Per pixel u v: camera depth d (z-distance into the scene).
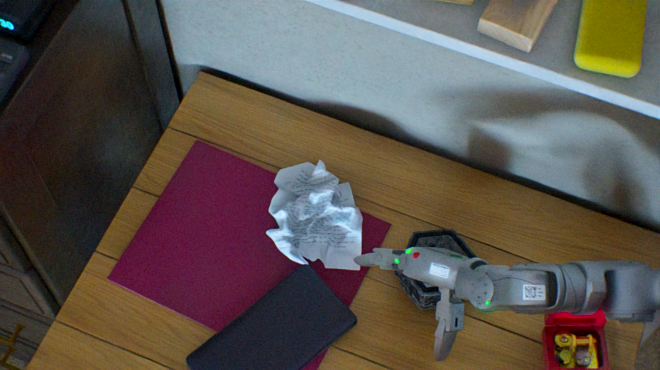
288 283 1.426
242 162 1.543
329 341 1.386
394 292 1.445
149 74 1.573
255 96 1.606
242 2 1.443
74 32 1.289
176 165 1.544
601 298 1.167
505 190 1.526
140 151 1.668
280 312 1.403
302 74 1.543
